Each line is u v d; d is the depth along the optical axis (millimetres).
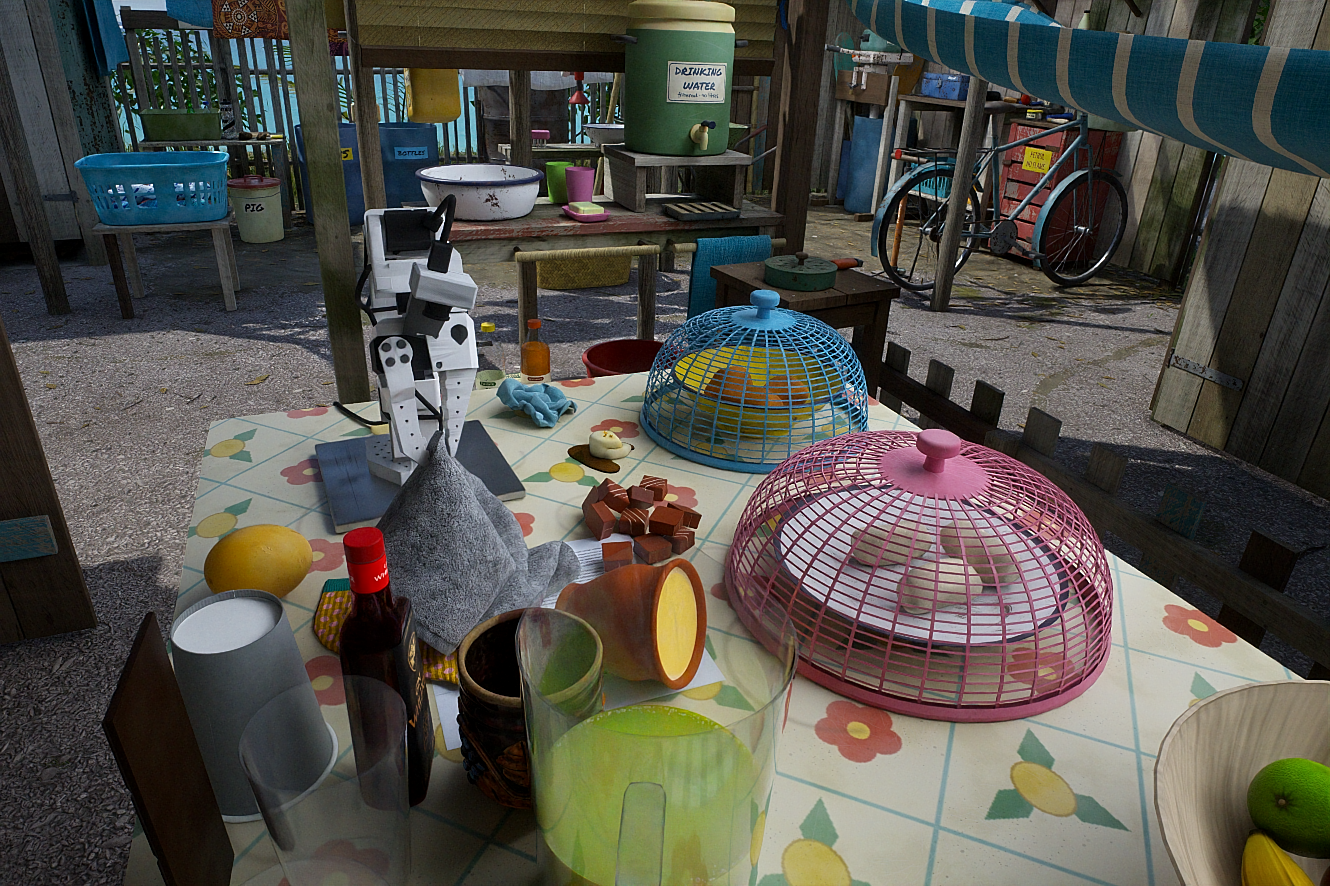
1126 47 1288
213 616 483
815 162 7120
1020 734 569
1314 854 424
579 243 2075
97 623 1774
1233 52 1134
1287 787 427
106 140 4809
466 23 2148
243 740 467
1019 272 5049
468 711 468
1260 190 2554
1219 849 443
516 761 466
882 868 472
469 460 878
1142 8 4677
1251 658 651
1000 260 5318
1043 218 4518
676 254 5107
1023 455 1912
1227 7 4240
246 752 470
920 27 1738
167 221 3572
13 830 1337
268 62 5369
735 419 938
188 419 2759
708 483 876
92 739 1518
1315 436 2504
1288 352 2541
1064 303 4460
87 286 4079
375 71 5638
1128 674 628
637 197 2179
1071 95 1435
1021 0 5456
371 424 962
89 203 4294
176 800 384
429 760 507
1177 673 632
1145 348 3818
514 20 2184
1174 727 455
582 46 2279
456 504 576
